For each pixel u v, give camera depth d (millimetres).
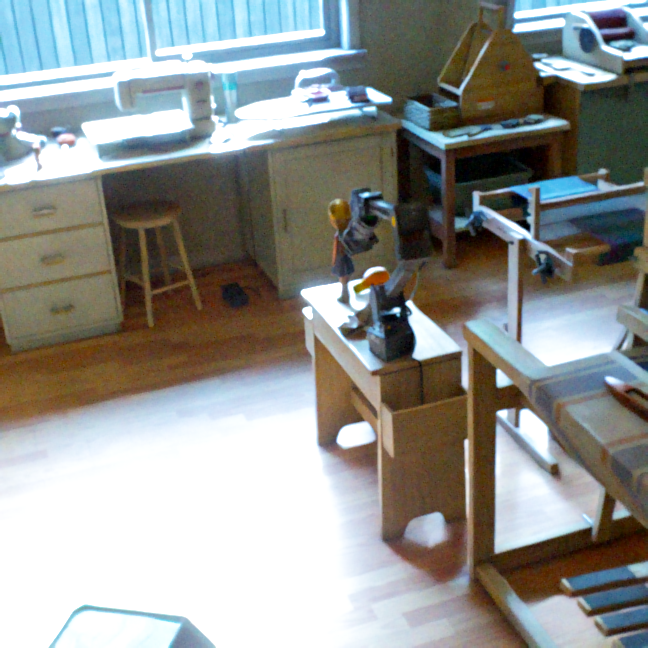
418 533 3105
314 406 3827
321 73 4782
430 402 2943
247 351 4267
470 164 5268
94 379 4125
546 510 3170
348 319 3136
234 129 4552
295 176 4482
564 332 4249
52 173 4106
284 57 4912
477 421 2674
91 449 3649
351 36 4934
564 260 3036
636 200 3293
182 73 4342
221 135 4409
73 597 2935
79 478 3486
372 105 4480
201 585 2949
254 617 2815
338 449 3552
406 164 5215
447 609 2798
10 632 2820
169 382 4064
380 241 4746
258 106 4548
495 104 4877
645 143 5051
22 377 4178
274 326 4468
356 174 4576
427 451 3007
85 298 4366
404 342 2884
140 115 4751
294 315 4557
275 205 4496
